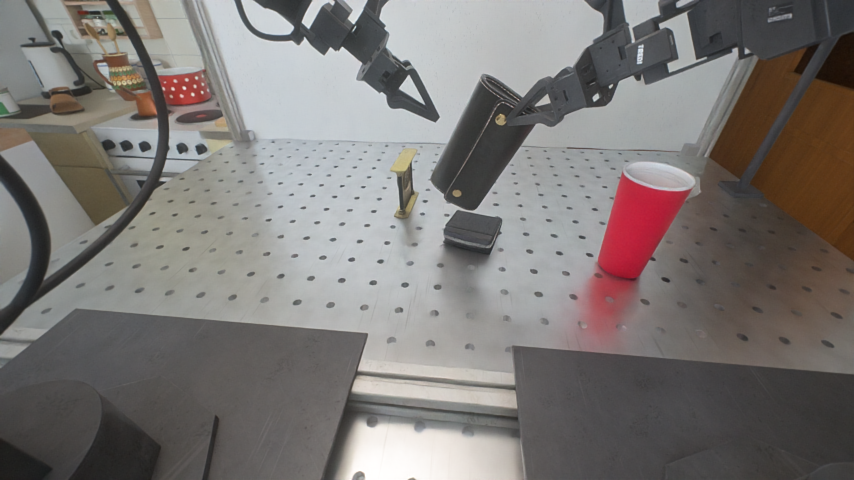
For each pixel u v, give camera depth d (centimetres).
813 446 29.2
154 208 71.2
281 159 91.5
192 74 149.9
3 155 98.2
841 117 103.6
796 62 121.6
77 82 158.9
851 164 99.1
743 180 73.1
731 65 80.6
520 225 65.0
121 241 61.8
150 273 54.7
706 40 30.1
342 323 46.2
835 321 45.8
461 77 88.7
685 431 30.2
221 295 50.6
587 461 28.4
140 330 39.7
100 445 22.8
